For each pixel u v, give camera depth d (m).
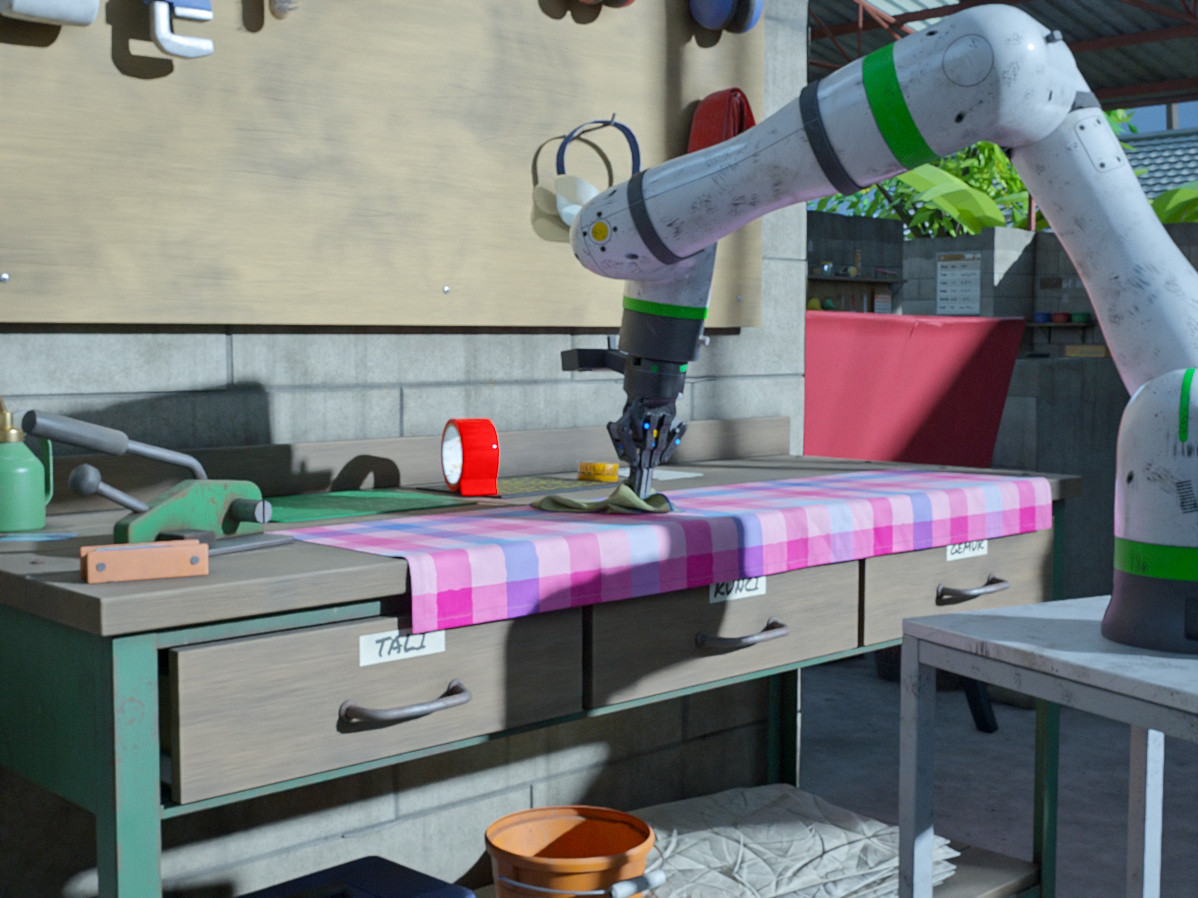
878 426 3.446
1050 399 4.274
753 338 2.695
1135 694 1.247
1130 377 1.561
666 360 1.792
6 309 1.737
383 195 2.087
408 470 2.158
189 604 1.290
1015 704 4.337
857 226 12.109
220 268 1.921
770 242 2.712
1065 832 3.244
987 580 2.169
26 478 1.647
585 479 2.200
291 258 1.992
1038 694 1.347
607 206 1.639
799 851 2.229
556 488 2.091
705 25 2.456
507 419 2.309
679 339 1.772
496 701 1.543
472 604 1.494
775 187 1.553
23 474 1.644
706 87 2.523
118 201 1.822
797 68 2.738
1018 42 1.408
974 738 3.999
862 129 1.478
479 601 1.500
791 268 2.758
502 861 1.875
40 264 1.761
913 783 1.503
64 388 1.825
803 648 1.886
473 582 1.495
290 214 1.987
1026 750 3.884
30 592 1.335
